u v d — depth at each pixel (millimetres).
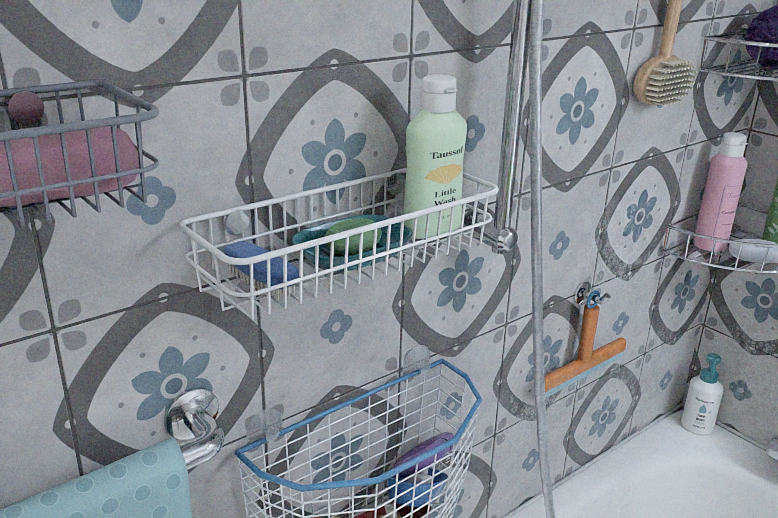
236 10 662
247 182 730
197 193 701
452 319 1007
